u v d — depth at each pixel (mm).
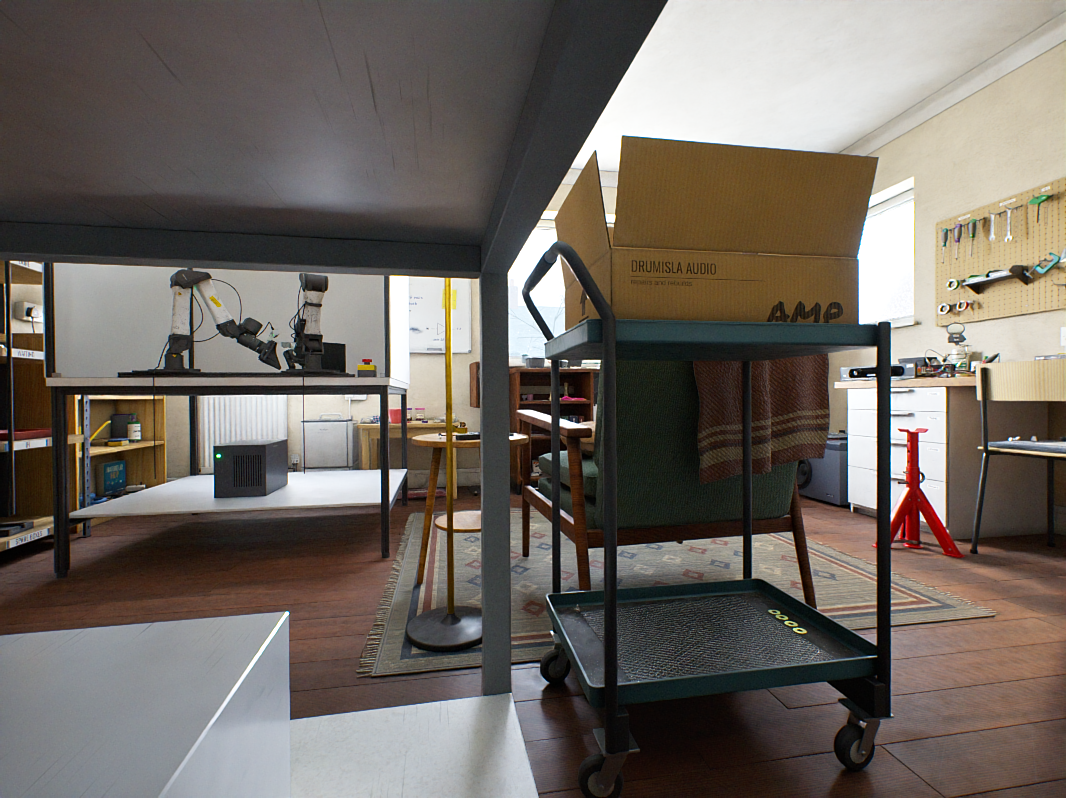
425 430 3204
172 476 3390
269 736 415
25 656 391
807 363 1345
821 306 880
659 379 1291
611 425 771
